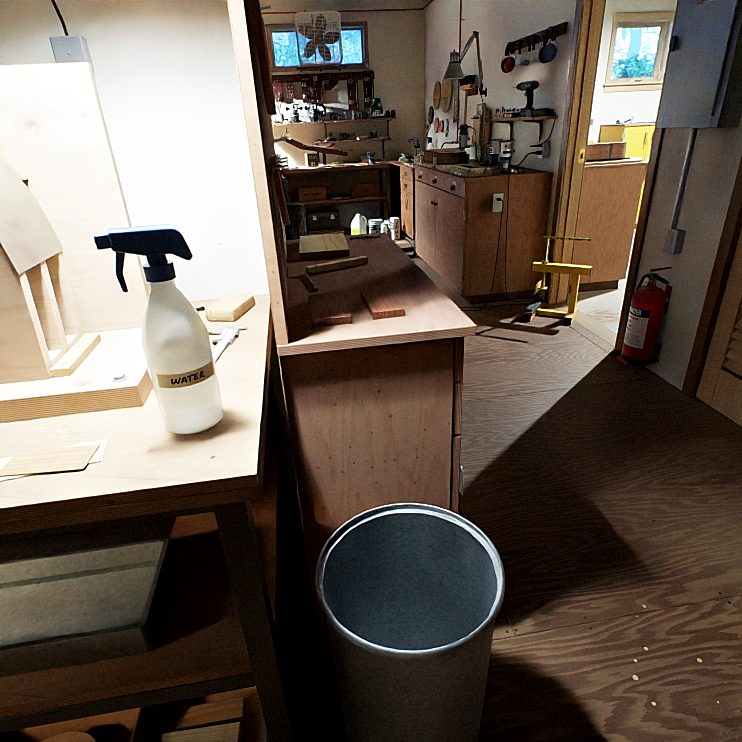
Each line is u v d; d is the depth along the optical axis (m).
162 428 0.665
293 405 0.915
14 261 0.662
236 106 1.023
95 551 0.874
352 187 6.511
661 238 2.448
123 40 0.948
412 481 1.035
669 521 1.664
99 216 0.823
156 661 0.754
